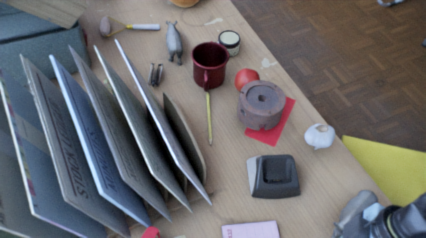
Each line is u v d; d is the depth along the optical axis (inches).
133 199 28.58
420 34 88.28
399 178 39.83
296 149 35.13
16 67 35.53
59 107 29.31
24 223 23.04
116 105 33.79
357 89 78.24
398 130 72.81
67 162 24.77
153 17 44.57
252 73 36.64
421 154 41.61
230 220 30.97
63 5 31.40
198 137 35.39
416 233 20.47
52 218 22.83
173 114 33.20
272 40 85.48
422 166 40.77
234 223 30.84
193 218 30.92
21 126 25.56
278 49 83.94
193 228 30.46
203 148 34.73
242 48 42.36
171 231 30.25
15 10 35.13
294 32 87.25
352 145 41.86
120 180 27.89
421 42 86.79
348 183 33.40
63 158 24.49
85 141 24.78
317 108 75.00
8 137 26.80
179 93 38.30
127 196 27.41
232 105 37.73
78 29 35.34
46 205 22.98
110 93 34.31
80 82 38.50
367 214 24.00
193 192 31.69
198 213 31.18
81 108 28.31
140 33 42.95
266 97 34.60
